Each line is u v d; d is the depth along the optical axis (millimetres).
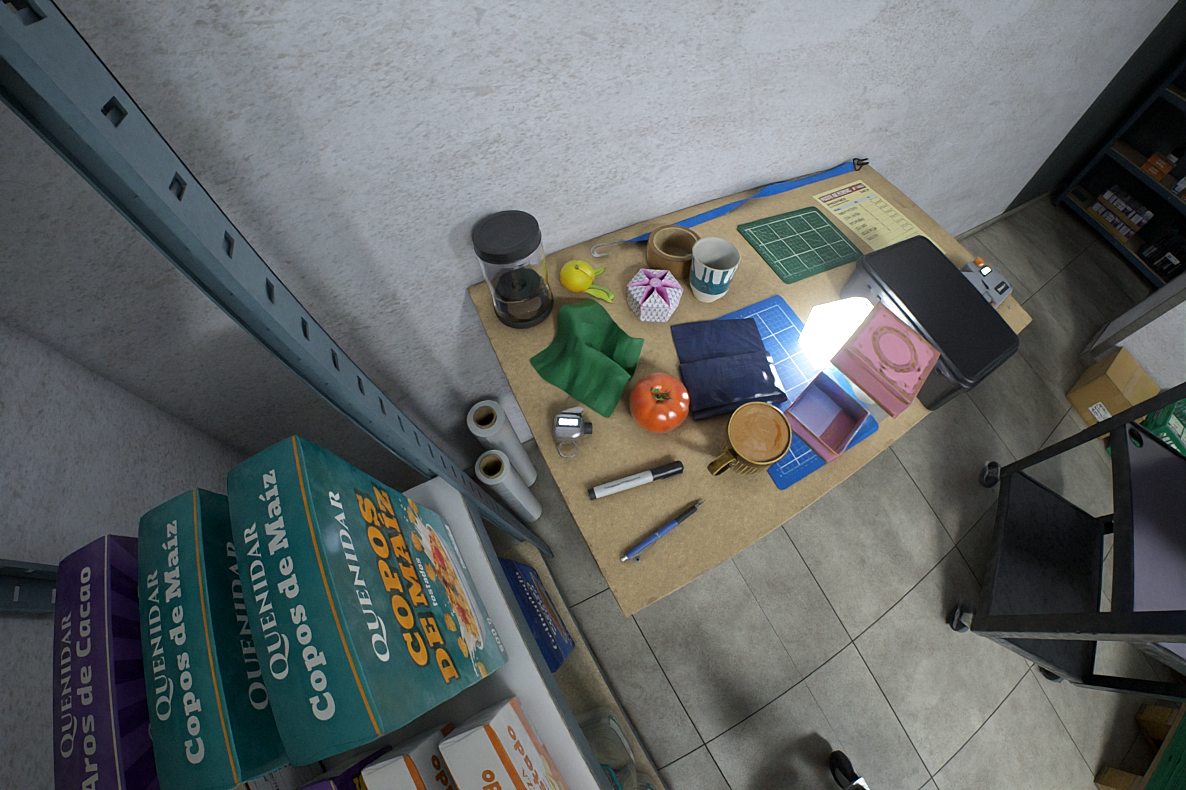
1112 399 1331
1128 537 644
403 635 234
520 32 423
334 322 653
